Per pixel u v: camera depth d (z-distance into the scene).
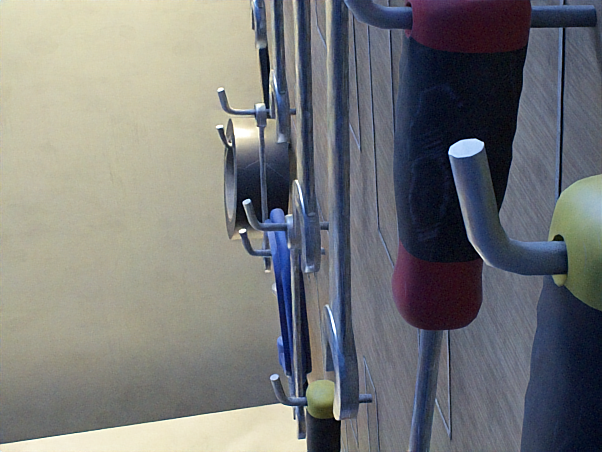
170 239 1.703
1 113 1.587
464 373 0.564
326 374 1.189
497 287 0.482
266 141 1.203
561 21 0.333
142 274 1.722
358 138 0.784
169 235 1.700
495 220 0.218
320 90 0.941
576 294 0.220
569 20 0.333
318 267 0.700
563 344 0.226
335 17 0.529
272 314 1.780
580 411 0.227
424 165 0.336
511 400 0.484
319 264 0.697
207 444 1.664
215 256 1.724
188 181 1.666
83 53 1.565
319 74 0.934
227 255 1.726
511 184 0.441
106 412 1.820
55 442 1.692
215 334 1.783
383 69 0.663
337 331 0.600
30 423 1.811
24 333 1.740
